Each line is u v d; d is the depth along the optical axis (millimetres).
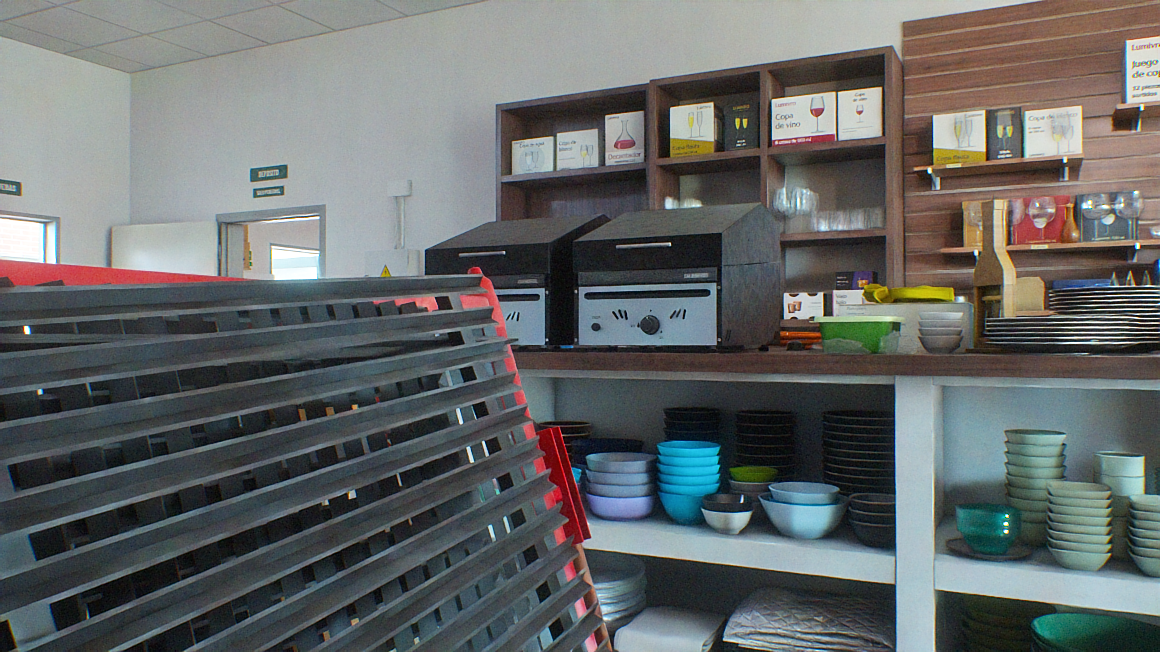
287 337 606
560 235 2235
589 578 1137
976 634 2003
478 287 863
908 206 4343
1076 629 1888
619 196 5043
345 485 602
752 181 4706
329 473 592
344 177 5984
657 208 4604
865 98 4143
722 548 1968
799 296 4262
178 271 6538
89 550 429
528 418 854
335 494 588
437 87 5646
